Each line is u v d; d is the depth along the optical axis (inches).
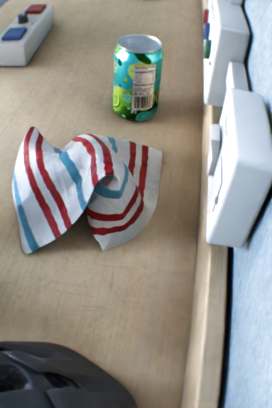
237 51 14.08
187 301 14.58
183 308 14.37
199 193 18.30
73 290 14.71
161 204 17.75
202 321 11.38
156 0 36.06
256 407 7.03
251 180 9.00
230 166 8.95
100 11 33.10
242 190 9.30
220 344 10.64
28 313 13.94
